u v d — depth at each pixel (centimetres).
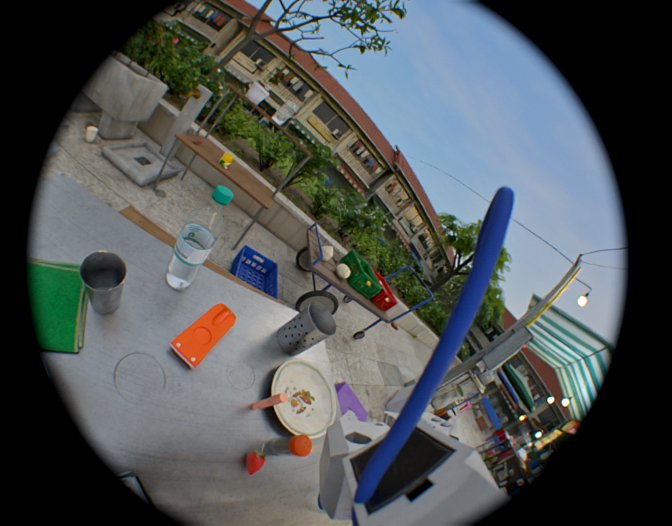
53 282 8.5
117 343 14.7
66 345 7.5
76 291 11.7
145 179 81.4
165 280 28.2
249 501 11.6
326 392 39.0
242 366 30.4
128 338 16.6
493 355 131.2
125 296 19.5
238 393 25.7
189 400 18.5
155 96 73.7
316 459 24.2
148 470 7.1
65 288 10.1
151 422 12.1
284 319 49.9
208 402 20.6
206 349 24.6
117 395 10.7
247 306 42.4
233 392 25.1
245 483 13.8
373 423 7.5
